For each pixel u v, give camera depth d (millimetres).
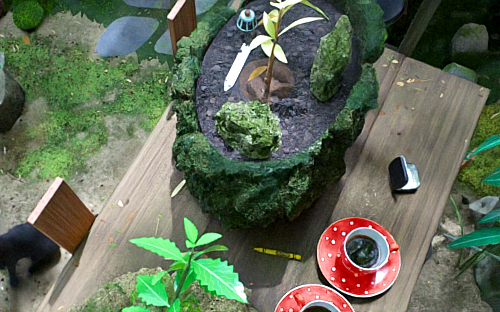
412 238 956
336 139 771
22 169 1764
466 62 1851
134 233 959
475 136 1709
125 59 1927
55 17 1997
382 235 876
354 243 904
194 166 747
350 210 976
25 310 1586
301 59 838
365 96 735
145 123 1830
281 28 859
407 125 1043
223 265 456
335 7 876
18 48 1938
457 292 1459
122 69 1915
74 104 1858
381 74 1088
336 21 866
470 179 1631
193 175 800
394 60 1100
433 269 1529
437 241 1572
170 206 979
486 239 1188
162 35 1963
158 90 1877
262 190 748
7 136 1808
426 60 1915
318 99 810
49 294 918
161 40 1953
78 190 1731
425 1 1420
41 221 782
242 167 746
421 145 1026
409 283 925
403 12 1713
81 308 750
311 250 947
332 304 833
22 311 1584
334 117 797
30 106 1852
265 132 732
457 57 1851
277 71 825
